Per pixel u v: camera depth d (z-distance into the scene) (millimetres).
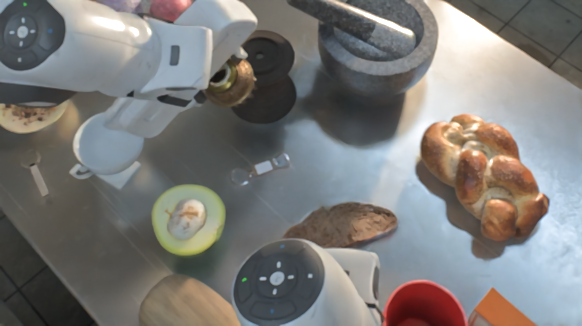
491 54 1288
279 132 1172
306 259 525
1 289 1807
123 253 1035
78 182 1105
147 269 1021
